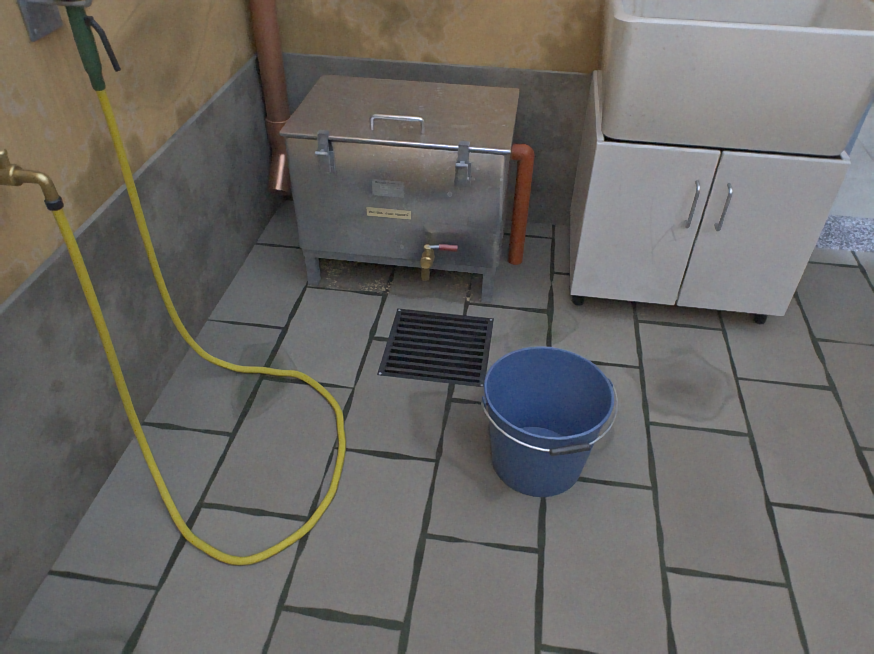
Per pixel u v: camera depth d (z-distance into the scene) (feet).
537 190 8.011
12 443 4.260
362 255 6.939
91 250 4.842
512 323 6.861
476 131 6.189
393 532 5.037
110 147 5.032
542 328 6.810
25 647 4.365
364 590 4.691
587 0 6.690
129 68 5.161
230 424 5.801
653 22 5.101
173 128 5.891
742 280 6.424
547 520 5.134
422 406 5.991
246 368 6.200
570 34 6.913
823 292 7.329
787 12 6.345
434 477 5.417
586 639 4.458
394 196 6.406
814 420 5.936
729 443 5.726
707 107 5.476
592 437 4.878
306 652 4.368
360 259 6.975
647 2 6.464
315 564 4.833
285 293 7.174
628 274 6.566
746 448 5.688
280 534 5.010
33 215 4.313
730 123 5.539
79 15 4.112
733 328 6.854
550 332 6.766
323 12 7.129
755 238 6.127
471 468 5.490
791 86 5.268
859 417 5.971
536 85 7.231
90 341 4.945
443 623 4.525
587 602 4.650
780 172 5.706
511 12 6.861
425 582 4.742
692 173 5.824
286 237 7.974
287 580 4.738
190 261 6.333
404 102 6.656
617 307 7.081
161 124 5.693
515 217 7.262
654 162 5.811
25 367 4.303
